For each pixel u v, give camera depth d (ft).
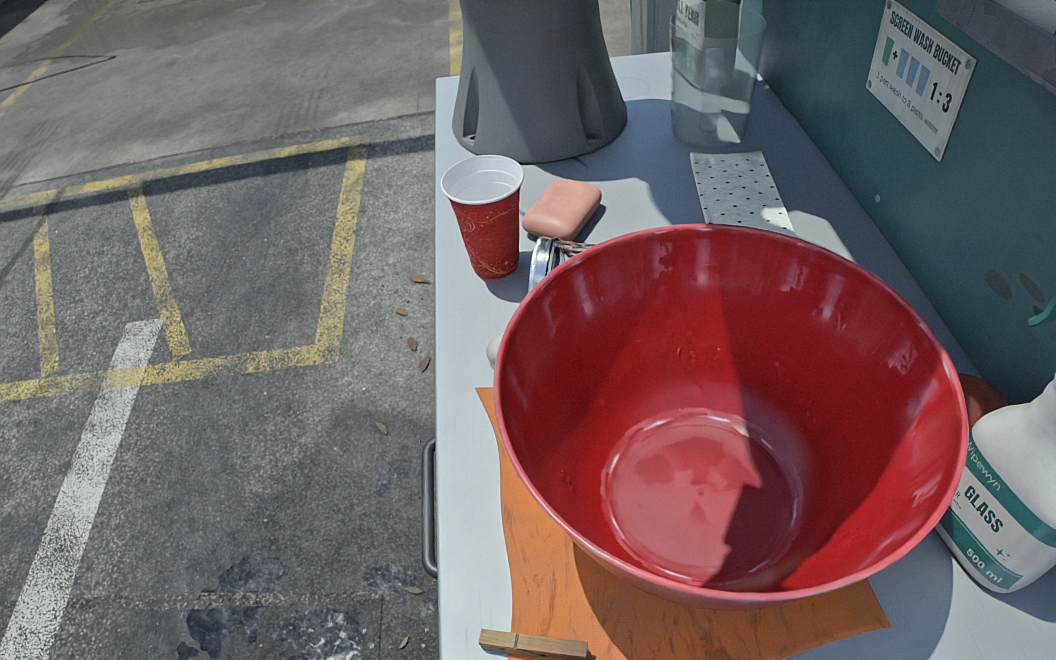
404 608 4.587
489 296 2.249
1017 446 1.214
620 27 11.009
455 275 2.339
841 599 1.428
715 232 1.624
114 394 6.272
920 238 2.035
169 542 5.095
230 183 8.769
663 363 1.799
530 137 2.711
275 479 5.442
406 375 6.100
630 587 1.517
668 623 1.447
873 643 1.356
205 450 5.712
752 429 1.748
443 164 2.843
